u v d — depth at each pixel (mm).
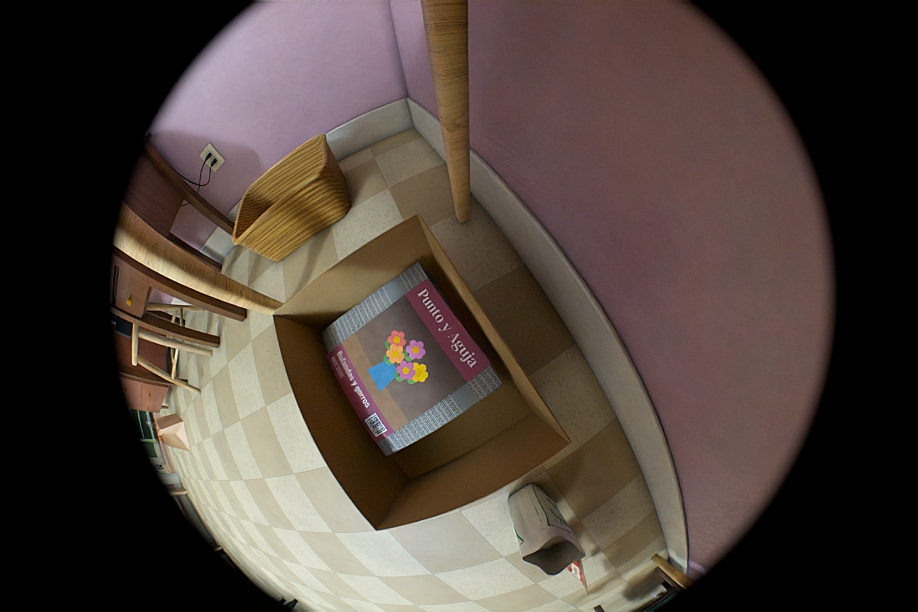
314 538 239
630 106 113
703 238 118
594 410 400
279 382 420
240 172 401
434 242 326
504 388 421
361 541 269
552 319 471
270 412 387
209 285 195
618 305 285
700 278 136
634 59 71
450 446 382
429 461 370
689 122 73
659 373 238
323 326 422
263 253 458
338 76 378
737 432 84
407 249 393
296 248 548
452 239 540
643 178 153
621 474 334
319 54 260
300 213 455
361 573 200
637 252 210
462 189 436
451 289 491
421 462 369
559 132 215
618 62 86
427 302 387
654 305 214
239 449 318
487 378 347
